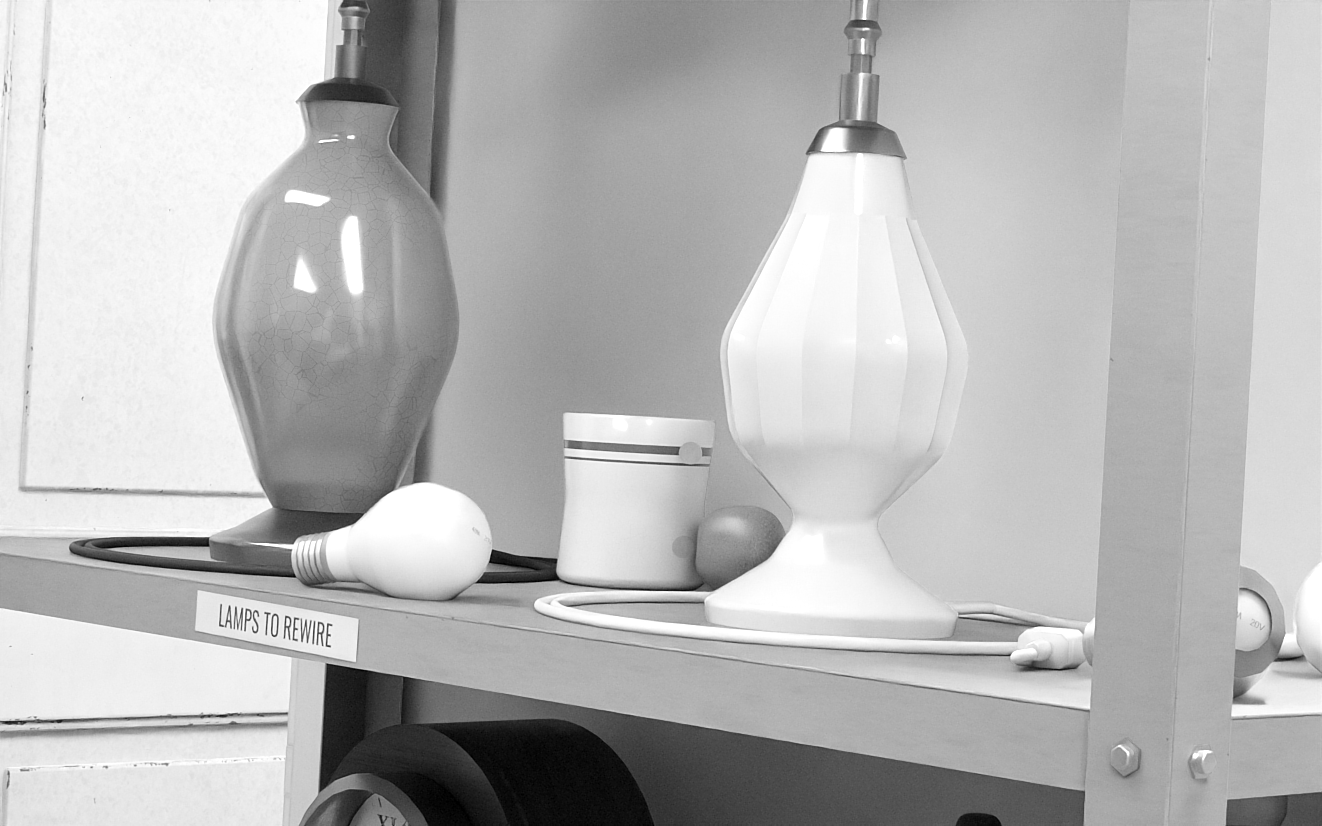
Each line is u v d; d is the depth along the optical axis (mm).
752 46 1732
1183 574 1056
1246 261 1074
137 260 2894
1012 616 1483
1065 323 1556
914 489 1627
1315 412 1442
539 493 1852
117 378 2885
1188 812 1063
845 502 1389
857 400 1361
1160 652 1058
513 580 1606
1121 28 1537
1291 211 1457
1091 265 1545
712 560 1597
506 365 1880
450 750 1651
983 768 1119
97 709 2875
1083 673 1231
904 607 1370
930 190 1628
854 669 1189
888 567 1397
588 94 1834
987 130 1600
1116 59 1539
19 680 2819
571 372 1835
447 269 1673
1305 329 1448
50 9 2825
